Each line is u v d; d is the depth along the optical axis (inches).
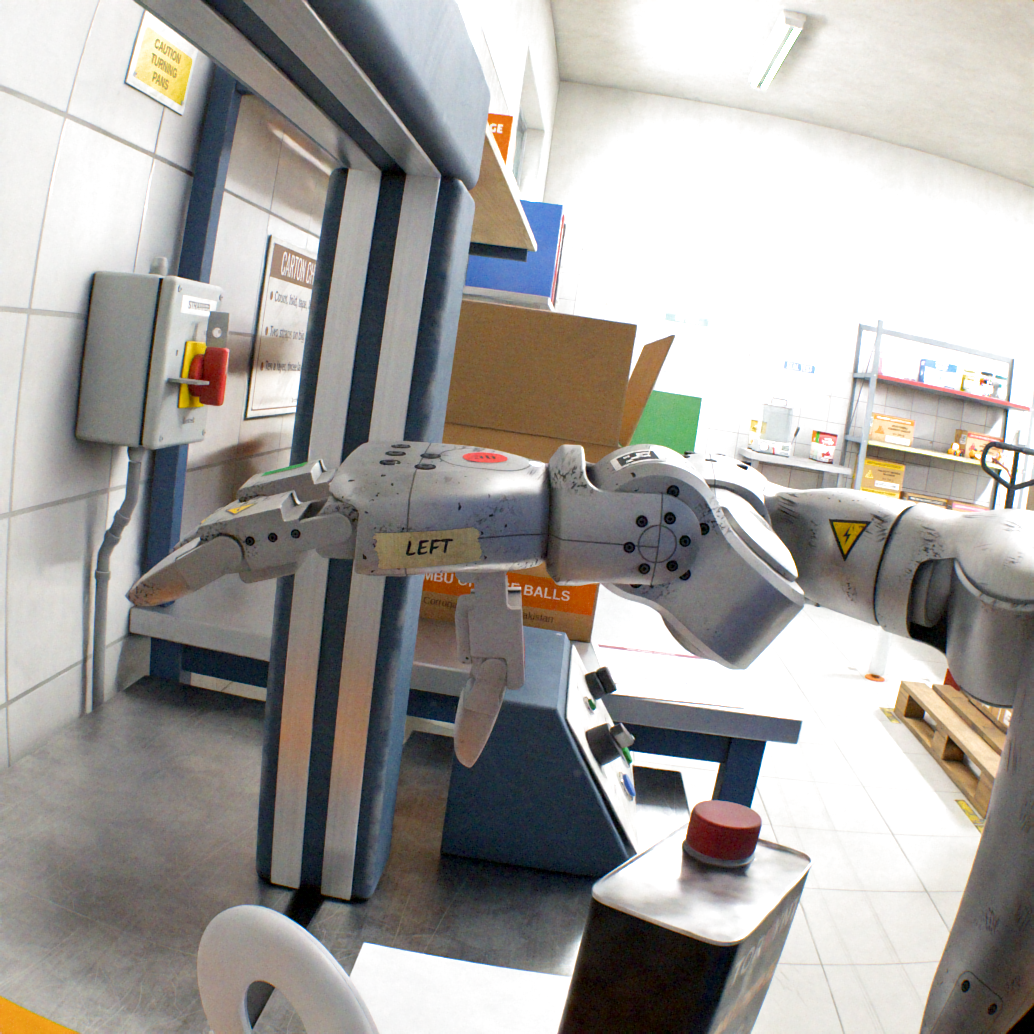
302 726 25.92
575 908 27.90
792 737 40.15
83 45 28.86
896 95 203.40
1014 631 15.60
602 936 14.02
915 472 254.27
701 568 15.30
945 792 121.04
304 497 16.70
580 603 48.12
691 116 249.40
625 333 44.98
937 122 213.81
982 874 14.48
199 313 36.55
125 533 41.08
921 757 135.22
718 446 258.78
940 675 186.00
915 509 18.30
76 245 32.50
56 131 28.99
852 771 127.61
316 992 11.24
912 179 245.10
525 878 29.47
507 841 30.02
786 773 125.07
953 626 17.04
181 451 42.54
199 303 36.37
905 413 252.79
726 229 252.17
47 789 29.18
